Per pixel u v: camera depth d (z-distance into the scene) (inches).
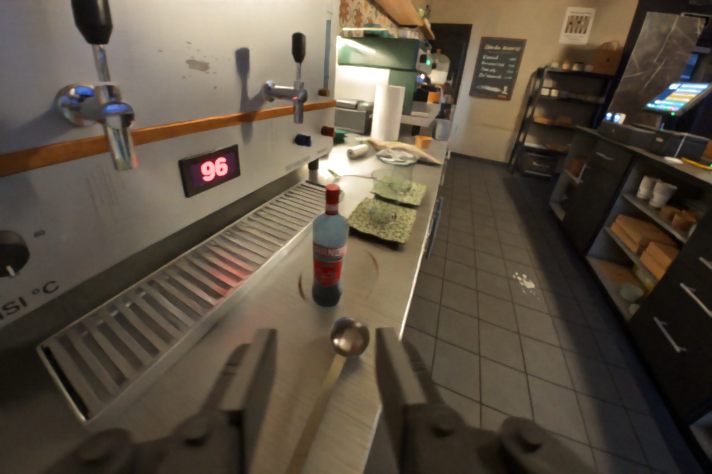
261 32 13.85
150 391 7.00
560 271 61.45
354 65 44.94
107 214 8.70
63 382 6.50
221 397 2.34
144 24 8.49
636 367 37.54
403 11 66.81
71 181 7.48
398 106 38.61
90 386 6.29
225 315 9.94
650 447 26.76
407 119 43.75
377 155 31.70
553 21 113.16
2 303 6.11
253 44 13.54
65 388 6.10
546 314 48.73
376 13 62.99
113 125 6.26
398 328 10.12
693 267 32.09
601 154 61.49
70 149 7.25
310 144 19.44
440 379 36.53
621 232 52.47
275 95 14.93
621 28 102.30
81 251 8.06
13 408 5.67
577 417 31.14
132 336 8.43
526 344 42.40
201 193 12.56
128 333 8.51
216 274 10.95
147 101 9.26
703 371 26.24
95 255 8.52
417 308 49.05
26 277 6.64
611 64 101.80
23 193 6.36
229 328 9.43
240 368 2.60
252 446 2.26
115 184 8.79
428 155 32.46
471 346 41.90
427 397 2.47
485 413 32.16
